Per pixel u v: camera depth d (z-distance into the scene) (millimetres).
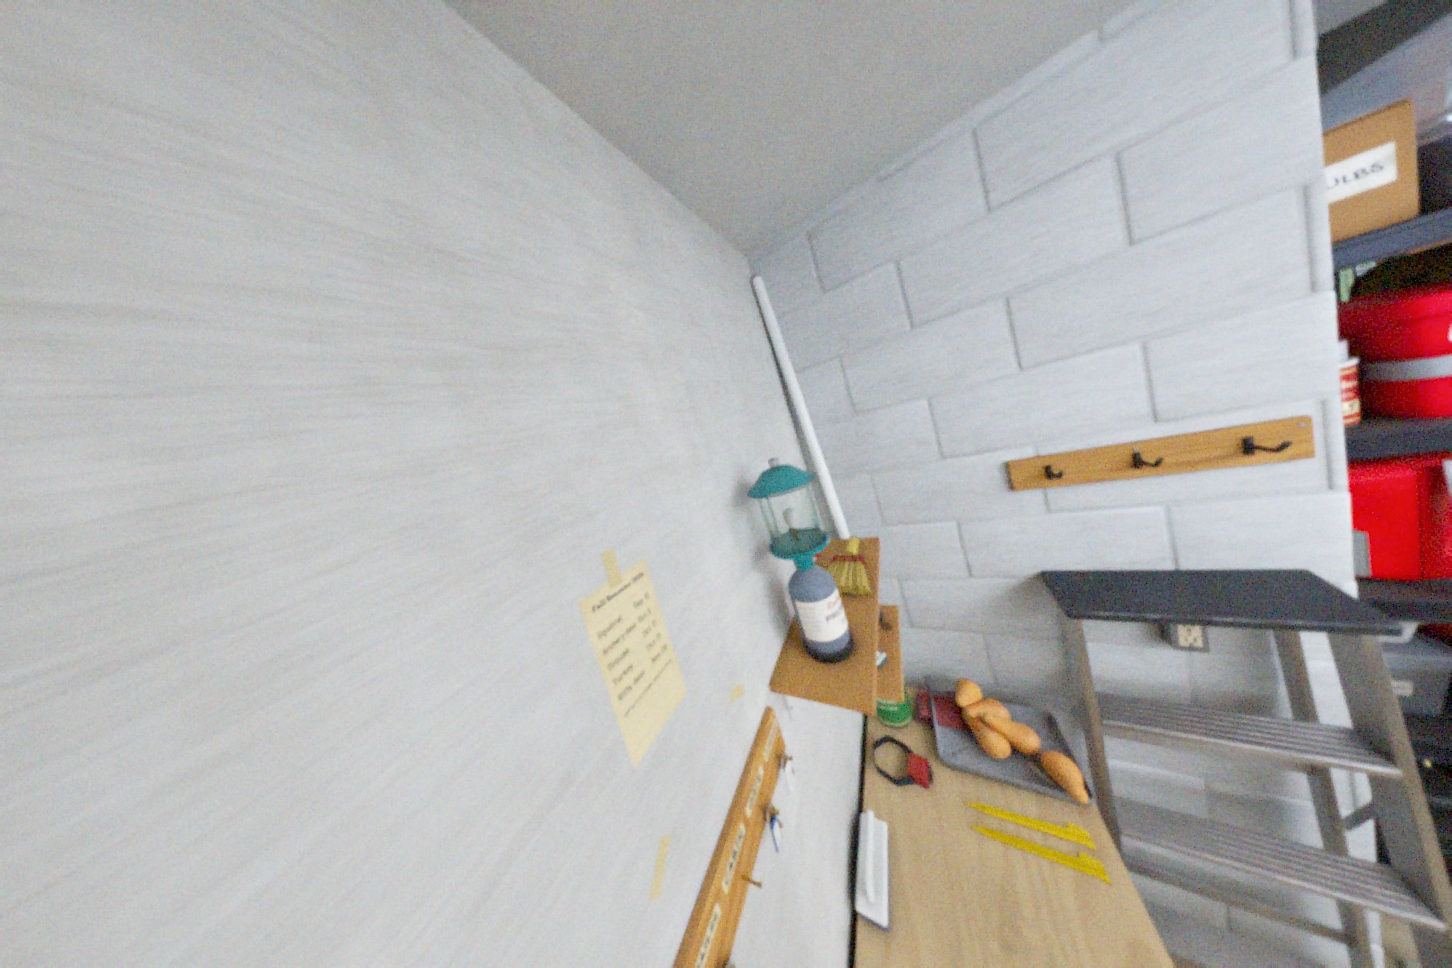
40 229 141
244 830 151
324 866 167
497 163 339
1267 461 625
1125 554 772
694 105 507
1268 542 659
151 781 136
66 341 140
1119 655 828
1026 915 599
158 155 169
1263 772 753
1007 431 822
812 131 628
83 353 143
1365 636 558
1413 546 713
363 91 252
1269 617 599
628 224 519
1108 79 609
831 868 646
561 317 368
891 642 888
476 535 254
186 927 136
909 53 534
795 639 673
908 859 714
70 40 155
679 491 485
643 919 302
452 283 277
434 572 228
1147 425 702
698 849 374
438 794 206
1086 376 727
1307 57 513
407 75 282
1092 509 783
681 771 377
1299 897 778
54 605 128
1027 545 864
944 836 731
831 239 903
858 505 1065
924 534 987
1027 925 589
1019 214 712
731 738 466
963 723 924
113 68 163
